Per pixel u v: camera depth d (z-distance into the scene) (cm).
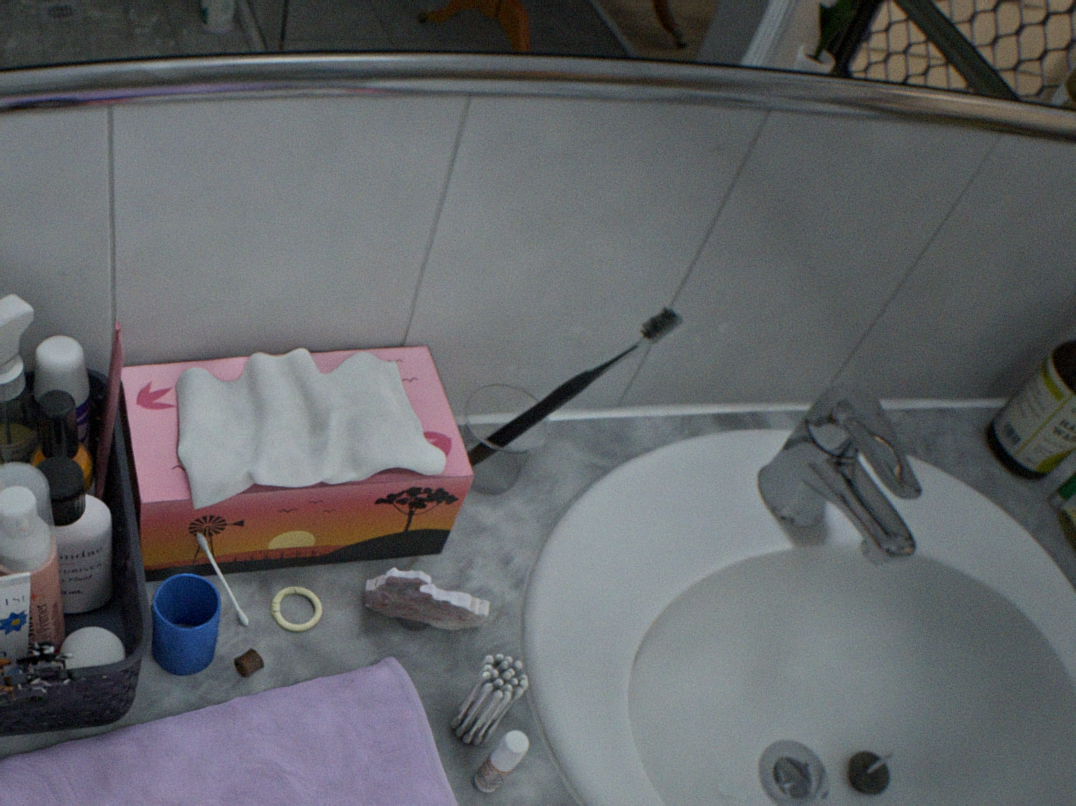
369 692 69.9
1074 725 71.3
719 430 83.5
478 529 78.9
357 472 68.1
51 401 64.6
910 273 70.7
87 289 67.5
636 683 80.6
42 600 64.8
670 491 78.7
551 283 70.5
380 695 69.7
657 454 80.3
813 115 57.6
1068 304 73.9
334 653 74.4
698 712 84.1
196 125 57.0
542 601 74.4
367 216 64.2
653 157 60.8
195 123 56.9
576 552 76.2
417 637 74.9
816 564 79.1
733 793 81.6
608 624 73.6
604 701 71.0
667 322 67.9
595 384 80.8
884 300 73.4
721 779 82.2
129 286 67.7
